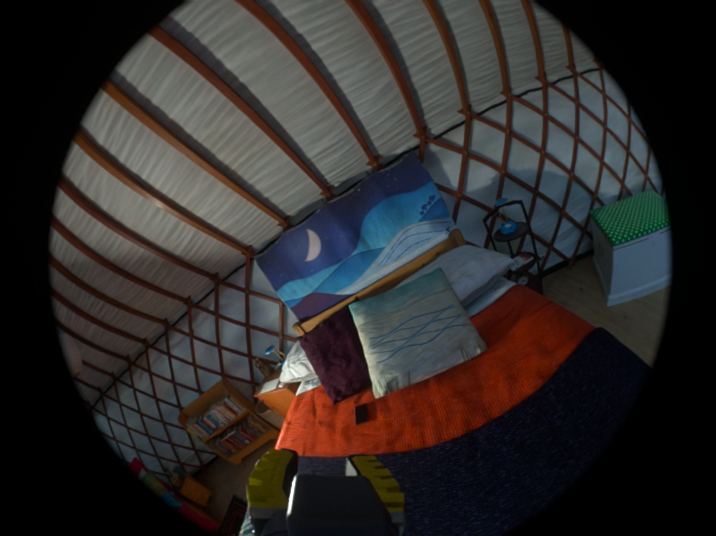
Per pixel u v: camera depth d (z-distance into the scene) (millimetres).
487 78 608
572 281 844
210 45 171
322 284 1352
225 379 1200
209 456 790
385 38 410
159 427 554
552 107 525
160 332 1039
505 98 732
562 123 541
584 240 801
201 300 1280
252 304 1448
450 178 1181
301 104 643
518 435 195
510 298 648
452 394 463
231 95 412
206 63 233
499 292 735
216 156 634
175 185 568
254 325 1425
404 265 1259
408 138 1131
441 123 1045
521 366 378
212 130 510
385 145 1133
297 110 664
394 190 1183
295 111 665
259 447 1054
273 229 1389
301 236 1281
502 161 958
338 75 560
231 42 213
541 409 206
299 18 232
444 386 511
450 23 283
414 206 1199
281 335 1464
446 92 766
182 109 328
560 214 862
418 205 1192
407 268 1243
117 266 453
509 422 246
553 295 939
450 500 128
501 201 869
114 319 486
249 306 1442
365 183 1183
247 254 1351
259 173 891
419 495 180
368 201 1202
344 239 1251
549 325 395
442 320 615
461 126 1007
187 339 1191
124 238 449
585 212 718
